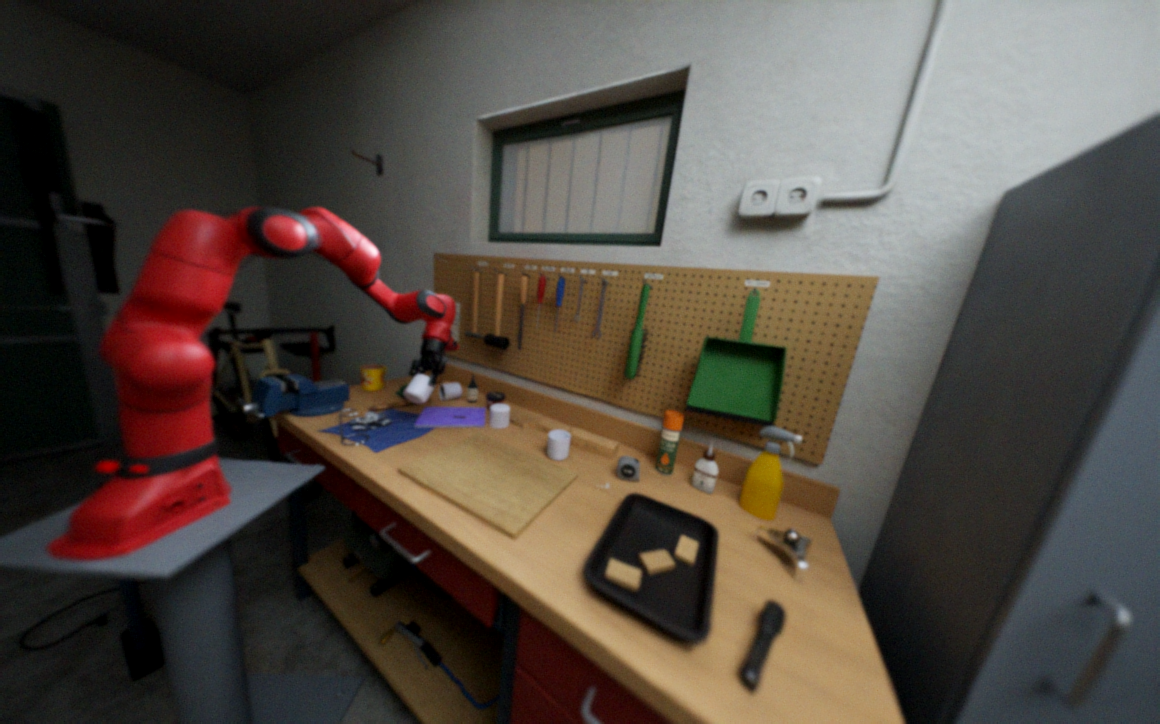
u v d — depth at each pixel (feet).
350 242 2.671
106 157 6.567
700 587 1.906
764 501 2.591
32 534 1.891
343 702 3.366
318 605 4.320
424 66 4.699
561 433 3.303
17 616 3.802
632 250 3.427
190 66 7.017
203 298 2.055
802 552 2.104
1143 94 1.810
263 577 4.616
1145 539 1.215
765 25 2.630
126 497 1.912
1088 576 1.297
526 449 3.304
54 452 6.639
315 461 3.221
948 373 2.219
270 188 7.984
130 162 6.812
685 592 1.867
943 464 2.054
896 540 2.372
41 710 3.069
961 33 2.120
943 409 2.181
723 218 2.946
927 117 2.239
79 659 3.492
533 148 4.324
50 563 1.739
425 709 3.001
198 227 2.005
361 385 4.391
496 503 2.377
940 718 1.646
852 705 1.422
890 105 2.322
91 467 6.429
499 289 4.174
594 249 3.657
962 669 1.581
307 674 3.592
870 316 2.511
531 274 4.102
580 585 1.833
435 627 3.700
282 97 7.052
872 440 2.598
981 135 2.128
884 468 2.583
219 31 5.790
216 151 7.767
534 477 2.761
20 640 3.555
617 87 3.365
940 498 2.010
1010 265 1.888
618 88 3.379
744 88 2.750
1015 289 1.806
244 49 6.205
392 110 5.199
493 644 3.594
